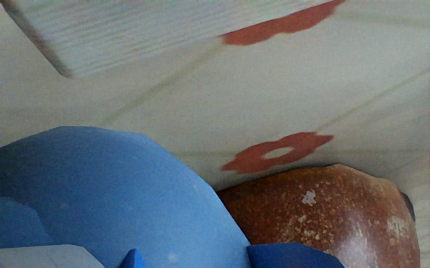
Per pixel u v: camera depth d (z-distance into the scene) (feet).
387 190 1.078
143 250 0.213
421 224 1.522
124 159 0.226
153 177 0.224
